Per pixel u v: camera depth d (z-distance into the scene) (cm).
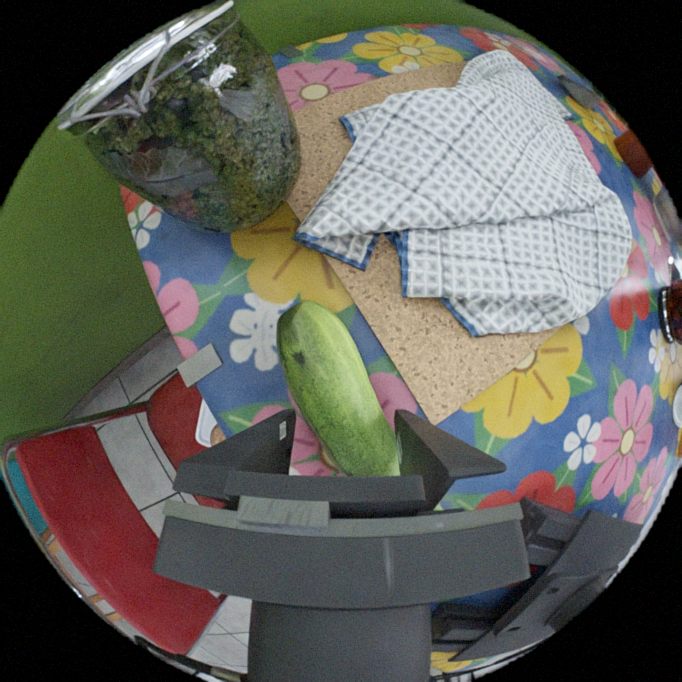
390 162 17.5
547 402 18.4
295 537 6.1
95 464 29.8
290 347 15.0
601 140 19.2
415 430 11.9
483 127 16.0
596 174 19.1
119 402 97.2
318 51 21.1
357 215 17.1
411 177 17.1
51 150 17.0
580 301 16.6
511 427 18.5
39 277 33.9
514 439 18.4
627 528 12.6
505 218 17.2
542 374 18.6
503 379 18.7
